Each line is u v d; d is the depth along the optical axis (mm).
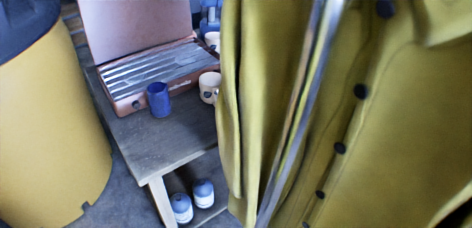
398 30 187
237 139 501
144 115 803
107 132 1755
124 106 769
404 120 230
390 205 279
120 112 771
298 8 316
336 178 337
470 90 162
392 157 258
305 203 457
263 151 526
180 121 793
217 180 1322
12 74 702
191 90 917
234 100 448
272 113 462
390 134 249
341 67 292
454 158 182
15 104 733
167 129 763
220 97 501
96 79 944
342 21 157
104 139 1461
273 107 451
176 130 763
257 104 414
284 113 452
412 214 245
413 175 241
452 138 186
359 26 258
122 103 758
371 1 236
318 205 397
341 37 277
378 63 215
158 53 1024
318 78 187
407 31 183
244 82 402
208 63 979
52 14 847
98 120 1407
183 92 906
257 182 545
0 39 606
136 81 854
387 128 249
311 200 433
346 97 302
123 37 910
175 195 1017
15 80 714
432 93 197
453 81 176
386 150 261
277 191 301
